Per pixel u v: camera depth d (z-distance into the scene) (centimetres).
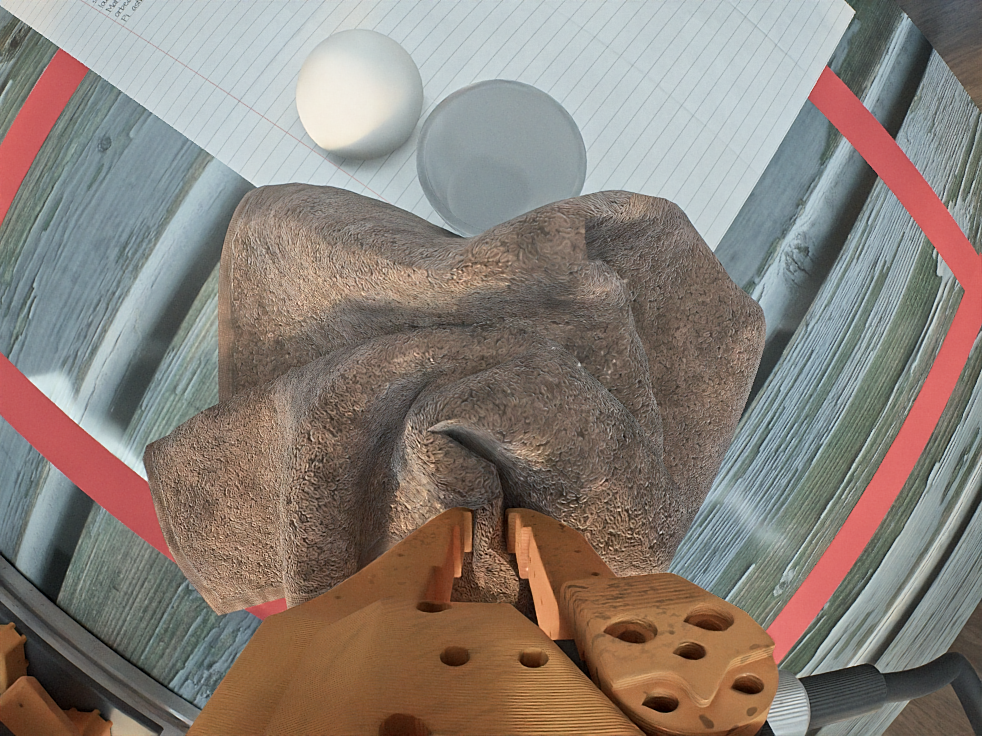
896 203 20.4
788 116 19.2
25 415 16.9
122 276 17.0
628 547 12.3
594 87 18.2
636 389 13.7
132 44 15.8
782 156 19.4
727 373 16.4
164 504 17.0
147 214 16.9
